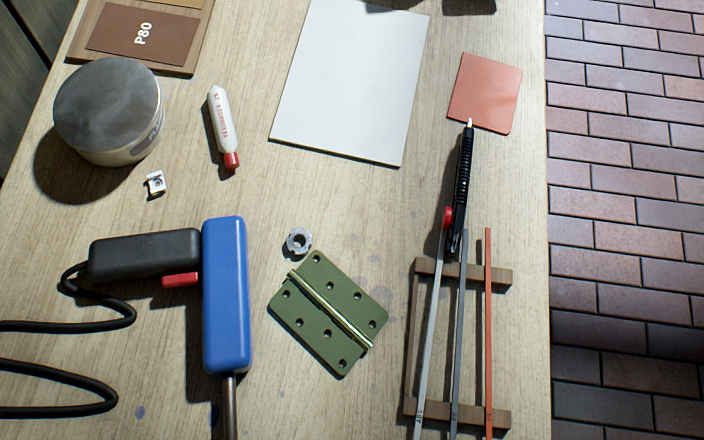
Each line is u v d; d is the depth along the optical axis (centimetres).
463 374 68.4
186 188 76.5
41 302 69.5
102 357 67.2
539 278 73.7
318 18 88.6
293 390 66.7
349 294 71.2
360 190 77.6
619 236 167.6
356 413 66.0
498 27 90.2
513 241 75.6
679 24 201.8
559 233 167.2
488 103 83.9
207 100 81.0
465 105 83.6
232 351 64.6
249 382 66.9
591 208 170.8
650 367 152.6
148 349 67.8
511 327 71.0
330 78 84.2
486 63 86.9
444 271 72.3
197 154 78.6
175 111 81.2
